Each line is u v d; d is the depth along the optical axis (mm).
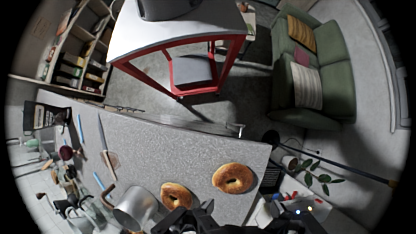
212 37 269
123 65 298
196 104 1174
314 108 683
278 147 1165
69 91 709
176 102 1174
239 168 243
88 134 268
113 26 988
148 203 227
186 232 228
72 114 270
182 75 857
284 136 1168
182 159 269
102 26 724
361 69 372
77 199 186
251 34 752
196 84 934
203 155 269
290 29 688
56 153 225
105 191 189
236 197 266
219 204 265
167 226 61
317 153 859
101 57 1083
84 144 267
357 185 290
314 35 709
